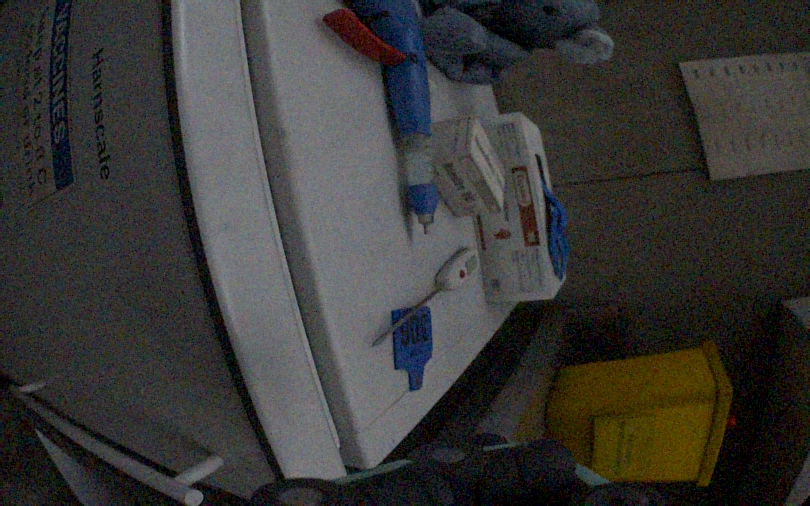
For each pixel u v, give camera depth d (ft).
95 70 0.666
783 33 1.393
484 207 1.311
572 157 2.117
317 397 0.741
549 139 2.152
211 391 0.652
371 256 0.934
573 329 2.215
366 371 0.855
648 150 1.929
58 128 0.761
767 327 1.732
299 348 0.722
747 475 1.705
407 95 1.056
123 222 0.677
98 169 0.695
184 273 0.618
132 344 0.745
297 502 0.267
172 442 0.774
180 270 0.621
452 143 1.186
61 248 0.832
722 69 1.626
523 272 1.466
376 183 0.995
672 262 1.965
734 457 1.843
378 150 1.024
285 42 0.770
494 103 2.152
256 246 0.675
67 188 0.766
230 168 0.646
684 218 1.902
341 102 0.915
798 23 1.320
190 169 0.592
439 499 0.299
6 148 0.975
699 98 1.726
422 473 0.318
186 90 0.586
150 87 0.592
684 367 1.435
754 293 1.759
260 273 0.673
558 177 2.170
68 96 0.726
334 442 0.757
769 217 1.670
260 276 0.672
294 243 0.781
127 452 0.927
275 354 0.670
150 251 0.651
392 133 1.099
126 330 0.744
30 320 1.078
